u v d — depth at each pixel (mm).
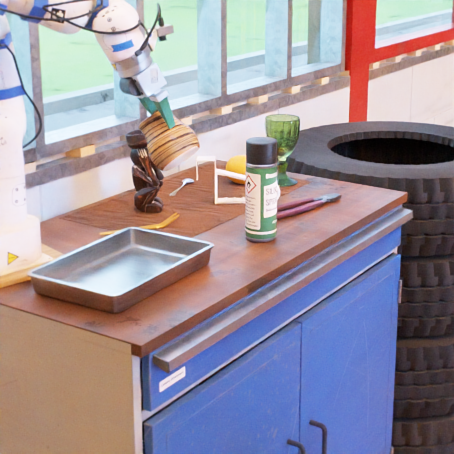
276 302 1830
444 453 2703
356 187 2410
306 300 2006
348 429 2293
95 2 1795
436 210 2485
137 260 1892
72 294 1681
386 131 2991
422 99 3912
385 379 2443
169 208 2221
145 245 1959
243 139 2812
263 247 1981
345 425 2274
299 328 1994
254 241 2011
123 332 1582
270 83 2914
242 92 2790
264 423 1929
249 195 1989
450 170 2522
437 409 2663
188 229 2082
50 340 1646
